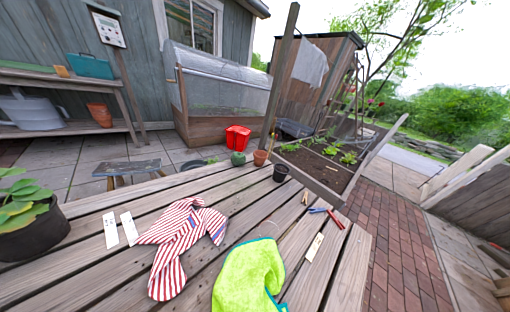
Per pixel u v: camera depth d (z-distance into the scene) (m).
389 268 1.113
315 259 0.316
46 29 1.254
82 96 1.594
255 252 0.297
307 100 3.037
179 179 0.440
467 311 0.964
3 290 0.188
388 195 2.132
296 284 0.267
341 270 0.308
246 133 2.128
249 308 0.201
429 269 1.183
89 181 1.198
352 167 1.537
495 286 1.183
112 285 0.214
